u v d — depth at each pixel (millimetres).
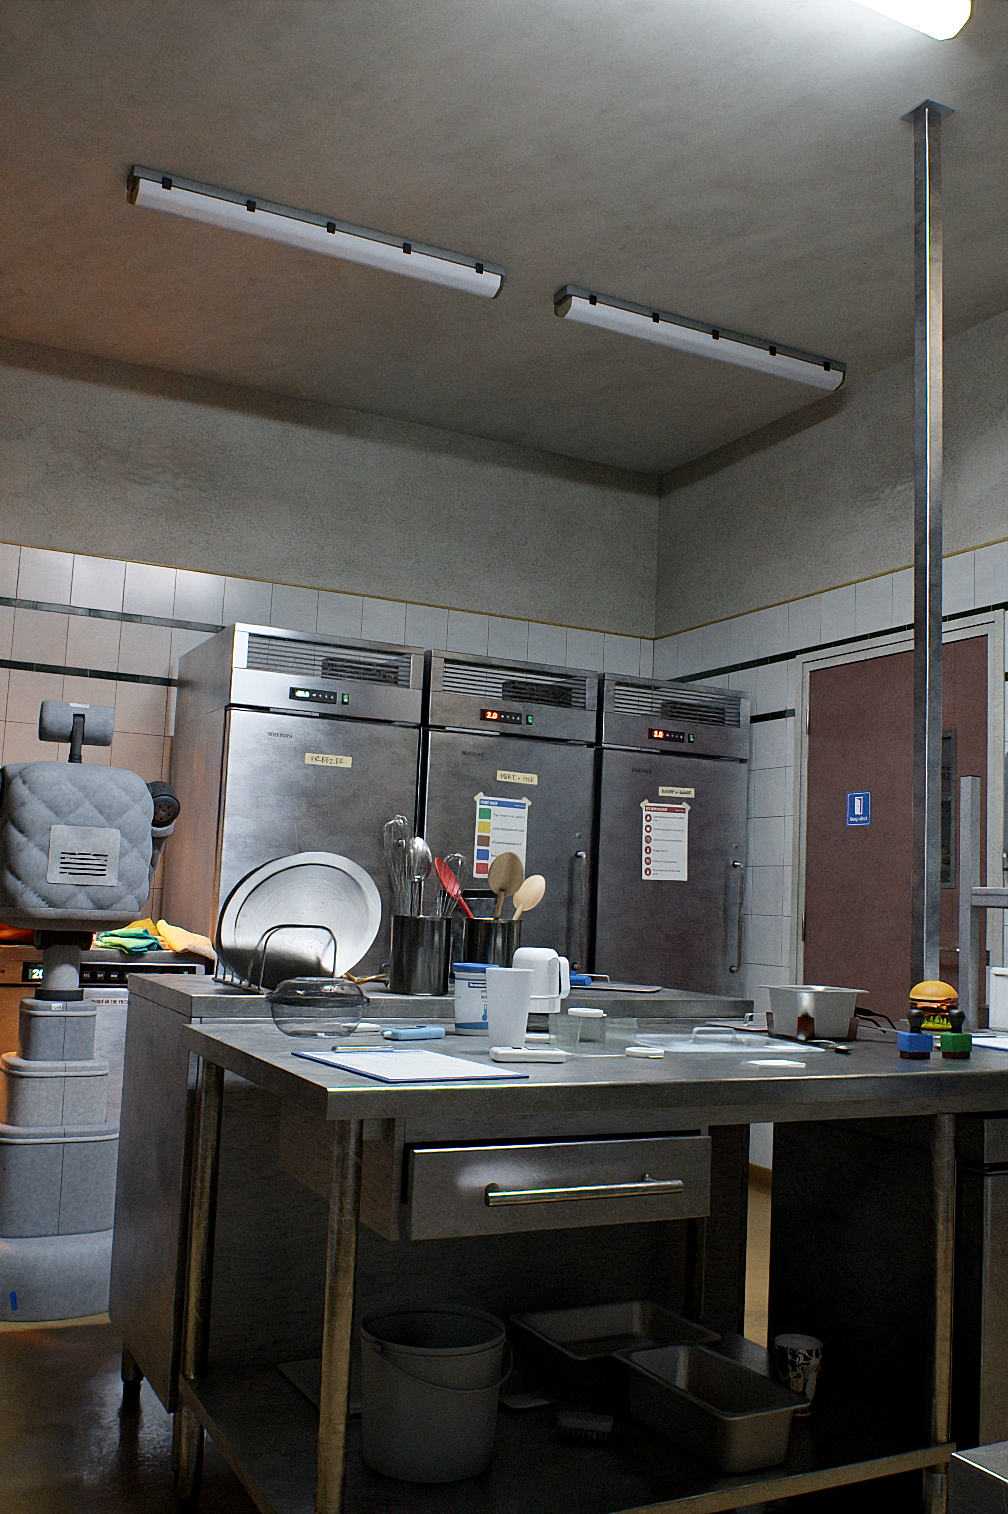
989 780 4346
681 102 3386
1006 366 4442
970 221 3896
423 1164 1701
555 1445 2064
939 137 3354
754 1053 2313
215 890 4399
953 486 4621
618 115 3457
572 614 6096
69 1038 3510
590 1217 1805
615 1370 2339
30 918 3432
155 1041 2654
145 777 5155
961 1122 2245
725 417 5573
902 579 4802
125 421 5232
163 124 3580
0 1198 3344
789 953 5190
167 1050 2555
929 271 3297
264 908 2516
